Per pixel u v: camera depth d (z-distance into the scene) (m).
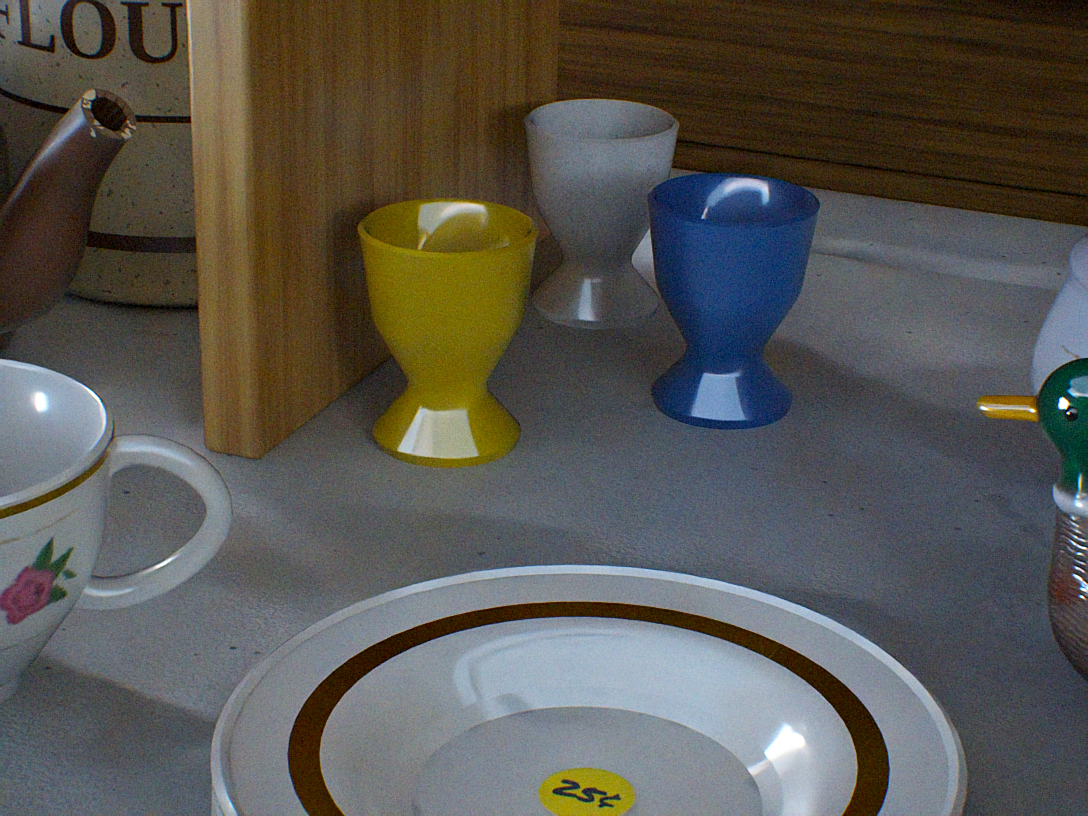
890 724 0.440
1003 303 0.741
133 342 0.691
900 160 0.836
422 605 0.481
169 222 0.700
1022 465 0.622
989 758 0.482
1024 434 0.642
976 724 0.495
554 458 0.619
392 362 0.681
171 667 0.509
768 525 0.584
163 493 0.593
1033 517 0.592
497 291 0.593
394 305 0.595
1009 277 0.777
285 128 0.592
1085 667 0.495
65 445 0.510
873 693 0.451
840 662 0.462
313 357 0.631
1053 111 0.808
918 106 0.826
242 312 0.595
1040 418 0.491
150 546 0.564
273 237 0.596
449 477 0.606
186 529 0.573
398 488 0.599
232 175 0.581
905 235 0.803
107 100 0.598
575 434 0.634
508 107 0.734
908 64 0.822
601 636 0.475
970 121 0.821
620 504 0.593
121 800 0.459
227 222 0.587
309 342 0.627
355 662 0.459
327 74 0.609
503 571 0.493
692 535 0.577
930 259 0.787
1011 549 0.574
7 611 0.460
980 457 0.627
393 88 0.650
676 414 0.644
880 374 0.681
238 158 0.578
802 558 0.567
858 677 0.457
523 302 0.606
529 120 0.700
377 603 0.480
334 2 0.606
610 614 0.481
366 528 0.576
